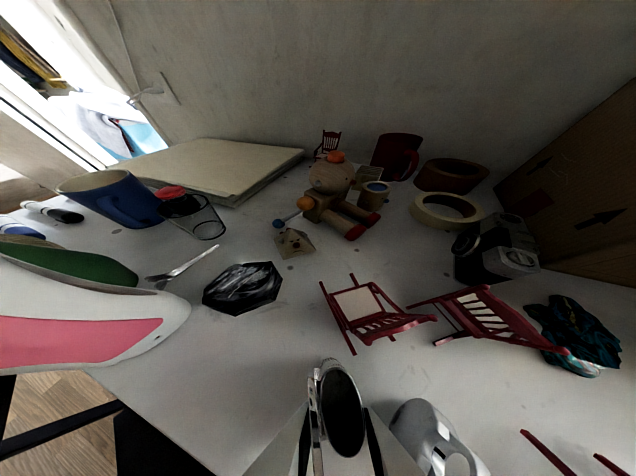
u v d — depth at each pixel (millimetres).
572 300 176
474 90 281
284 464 62
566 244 189
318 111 390
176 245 249
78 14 393
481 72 263
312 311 178
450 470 107
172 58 402
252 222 283
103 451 525
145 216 260
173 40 370
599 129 204
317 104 378
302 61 325
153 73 445
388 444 71
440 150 371
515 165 347
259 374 142
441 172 305
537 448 105
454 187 307
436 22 239
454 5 224
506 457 110
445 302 154
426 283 198
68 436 548
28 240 194
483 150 344
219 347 156
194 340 161
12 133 954
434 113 322
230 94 427
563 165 227
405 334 161
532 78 251
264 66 353
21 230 248
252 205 319
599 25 203
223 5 298
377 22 257
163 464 371
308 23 282
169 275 201
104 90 1087
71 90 3061
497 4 214
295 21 285
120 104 1084
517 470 106
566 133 241
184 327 169
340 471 107
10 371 87
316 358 149
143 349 148
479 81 271
